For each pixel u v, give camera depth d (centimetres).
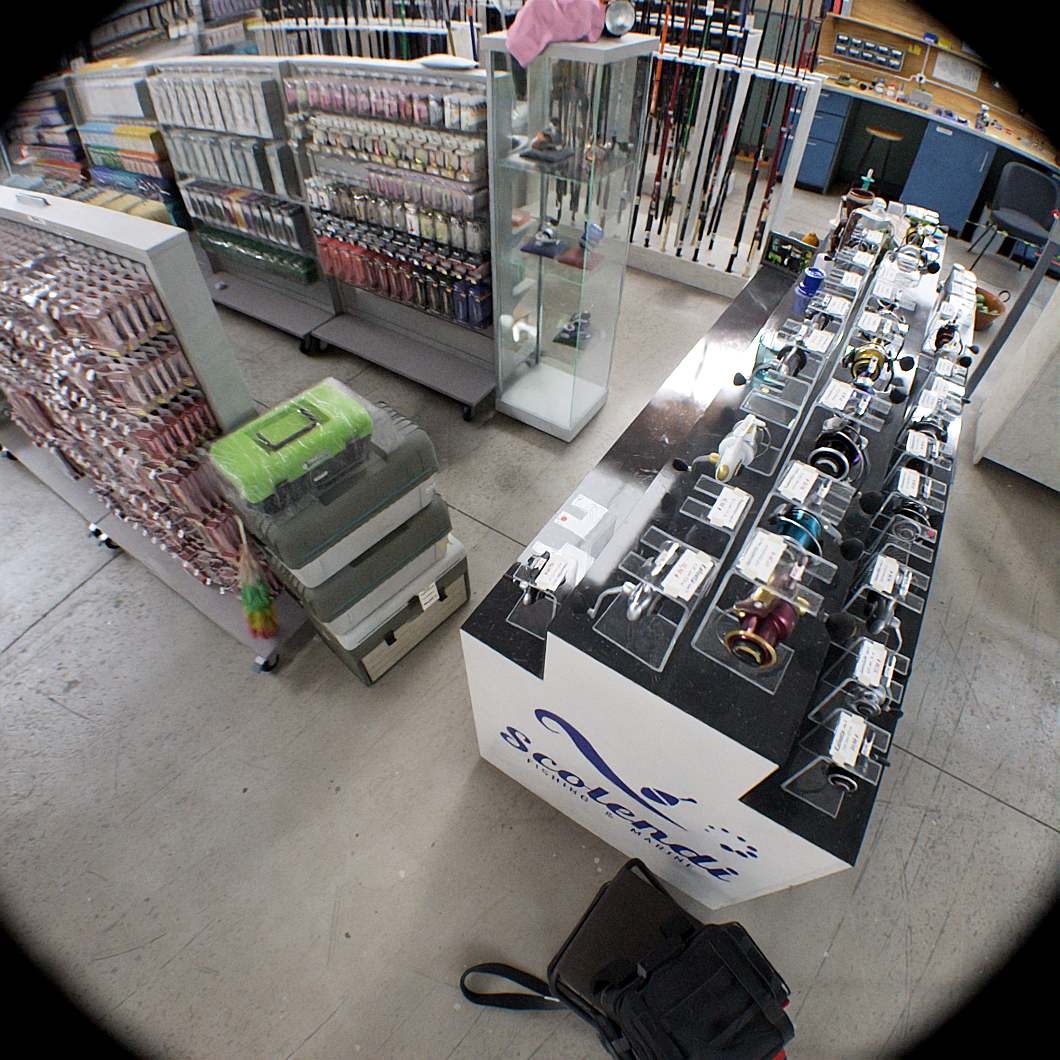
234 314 336.4
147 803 161.3
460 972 136.8
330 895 147.9
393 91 192.6
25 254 109.3
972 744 172.0
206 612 189.9
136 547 207.3
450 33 322.5
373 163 218.6
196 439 129.1
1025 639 196.1
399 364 279.4
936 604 206.8
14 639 195.2
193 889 146.9
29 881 143.1
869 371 100.9
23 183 156.7
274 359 305.1
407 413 275.7
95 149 313.1
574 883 150.8
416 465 144.8
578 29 150.0
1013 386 240.2
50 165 348.0
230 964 135.5
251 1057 121.2
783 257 199.8
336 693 185.8
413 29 345.0
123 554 221.1
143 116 266.2
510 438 264.5
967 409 282.8
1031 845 149.6
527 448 260.2
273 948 138.8
